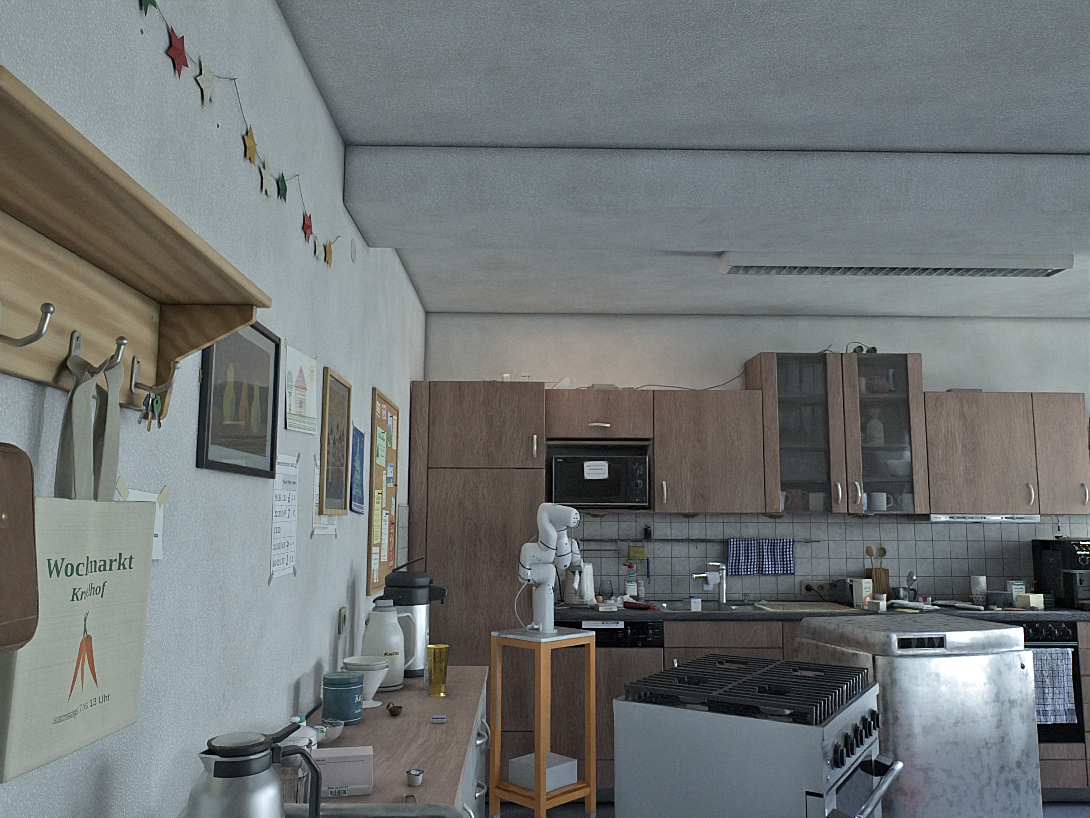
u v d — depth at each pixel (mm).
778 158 2741
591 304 4732
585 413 4534
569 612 4157
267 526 1930
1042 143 2690
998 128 2589
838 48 2154
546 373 4903
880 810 2829
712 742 2433
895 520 4826
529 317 4942
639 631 4162
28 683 906
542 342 4925
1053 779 4111
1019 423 4568
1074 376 4955
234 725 1718
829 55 2187
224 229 1643
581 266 4021
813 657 3694
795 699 2406
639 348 4931
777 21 2039
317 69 2266
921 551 4806
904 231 2937
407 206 2723
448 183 2712
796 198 2726
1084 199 2742
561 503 4434
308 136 2269
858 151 2751
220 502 1631
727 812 2388
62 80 1067
